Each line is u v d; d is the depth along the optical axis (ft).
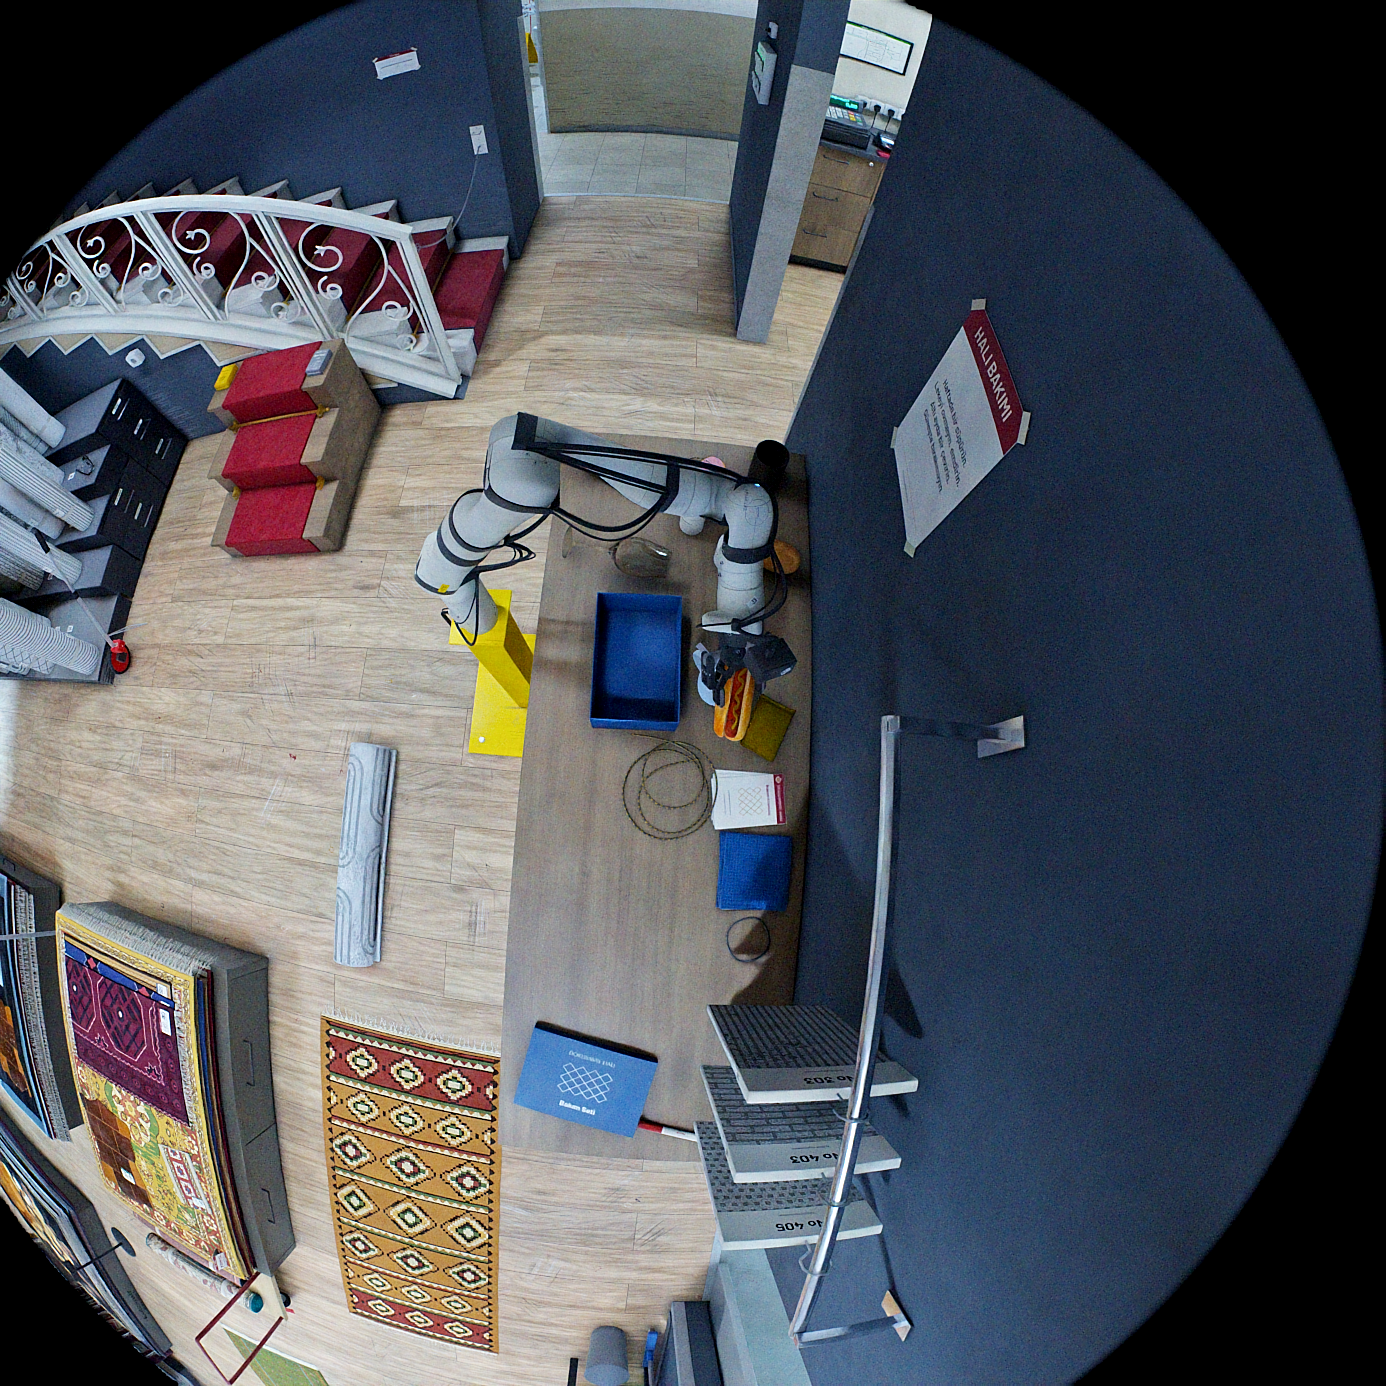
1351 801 0.278
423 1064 6.019
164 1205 4.191
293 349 5.743
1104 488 1.022
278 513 6.529
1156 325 0.643
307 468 6.276
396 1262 5.481
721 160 8.734
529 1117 3.268
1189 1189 0.407
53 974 5.677
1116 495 0.980
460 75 3.882
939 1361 0.850
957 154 1.175
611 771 3.621
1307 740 0.431
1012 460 1.439
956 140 1.125
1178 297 0.510
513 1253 5.587
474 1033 6.107
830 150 5.236
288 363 5.699
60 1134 4.451
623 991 3.409
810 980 3.145
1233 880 0.611
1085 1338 0.363
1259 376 0.349
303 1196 5.630
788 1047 2.004
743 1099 2.142
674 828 3.566
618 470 2.119
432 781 6.564
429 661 6.789
